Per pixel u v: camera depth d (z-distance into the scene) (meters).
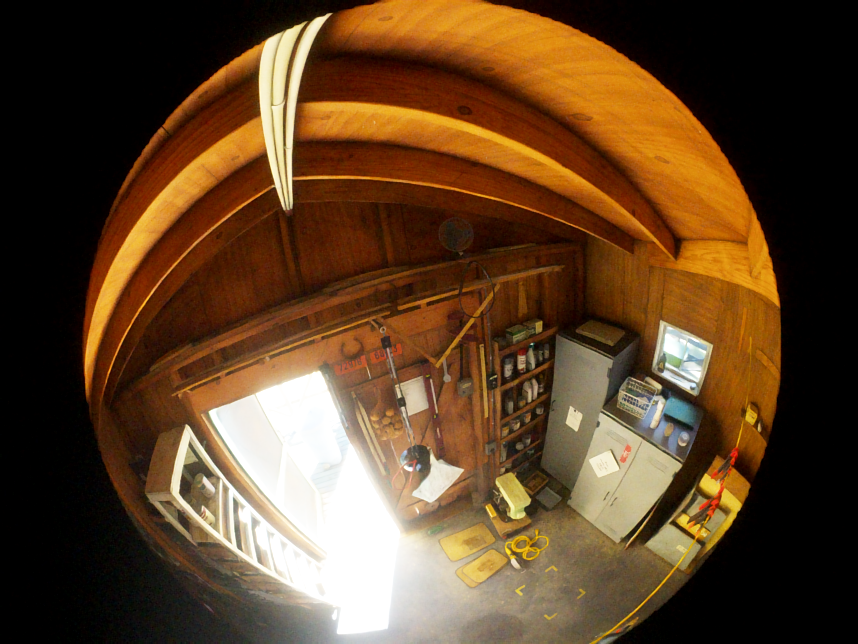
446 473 2.207
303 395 4.065
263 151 0.522
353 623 1.191
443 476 2.184
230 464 1.298
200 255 0.885
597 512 1.793
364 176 0.739
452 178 0.866
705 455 1.111
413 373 1.836
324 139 0.609
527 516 2.205
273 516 1.562
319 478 3.103
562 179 0.855
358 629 1.119
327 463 3.236
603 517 1.714
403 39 0.154
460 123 0.337
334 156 0.665
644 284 1.633
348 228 1.341
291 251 1.211
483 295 1.760
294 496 2.080
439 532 2.303
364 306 1.533
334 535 2.287
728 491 0.502
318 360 1.417
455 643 0.967
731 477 0.543
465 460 2.431
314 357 1.402
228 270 1.095
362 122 0.522
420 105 0.290
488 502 2.480
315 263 1.327
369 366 1.702
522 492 1.970
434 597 1.560
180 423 1.113
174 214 0.402
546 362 2.195
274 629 0.709
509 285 1.945
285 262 1.247
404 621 1.279
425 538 2.249
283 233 1.155
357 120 0.504
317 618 1.153
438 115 0.311
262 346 1.227
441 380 1.986
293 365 1.358
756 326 0.522
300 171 0.636
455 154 0.809
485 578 1.689
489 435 2.273
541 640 0.752
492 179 0.932
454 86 0.290
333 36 0.103
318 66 0.178
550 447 2.551
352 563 1.953
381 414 1.855
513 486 2.050
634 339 1.777
